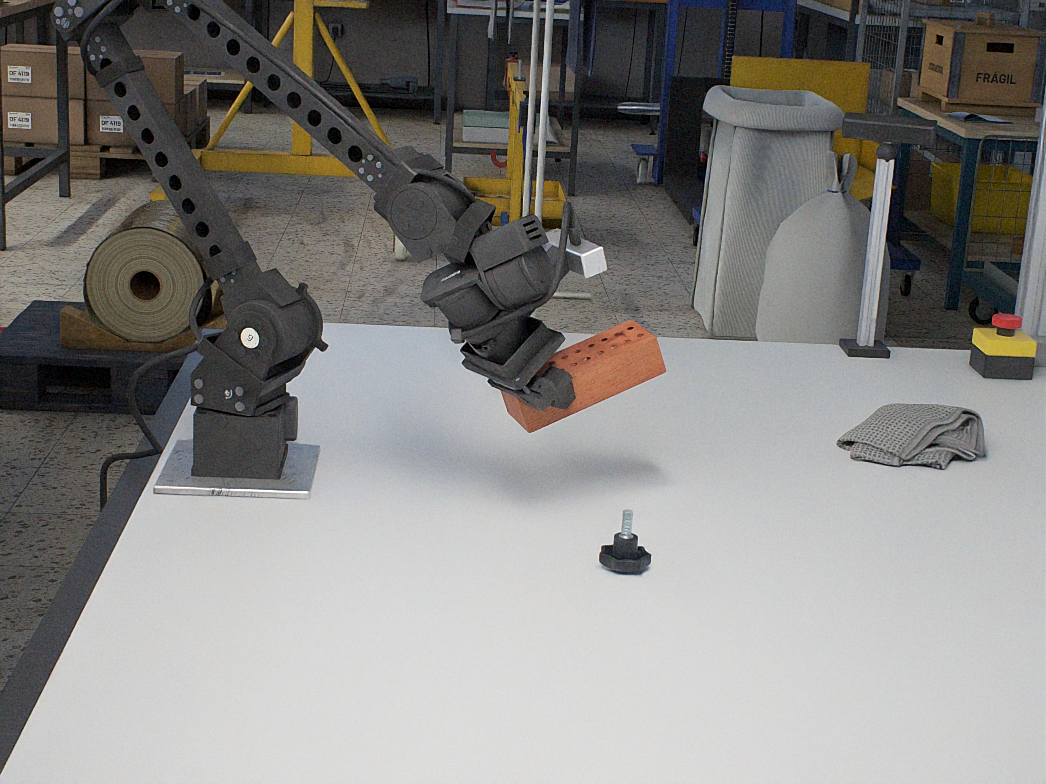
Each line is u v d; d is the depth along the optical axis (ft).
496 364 5.487
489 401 6.964
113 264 14.588
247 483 5.786
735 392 7.294
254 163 24.082
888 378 7.649
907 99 22.315
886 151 7.768
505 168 28.591
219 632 4.707
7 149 23.730
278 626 4.766
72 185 24.864
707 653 4.752
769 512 5.880
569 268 5.585
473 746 4.164
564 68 29.166
